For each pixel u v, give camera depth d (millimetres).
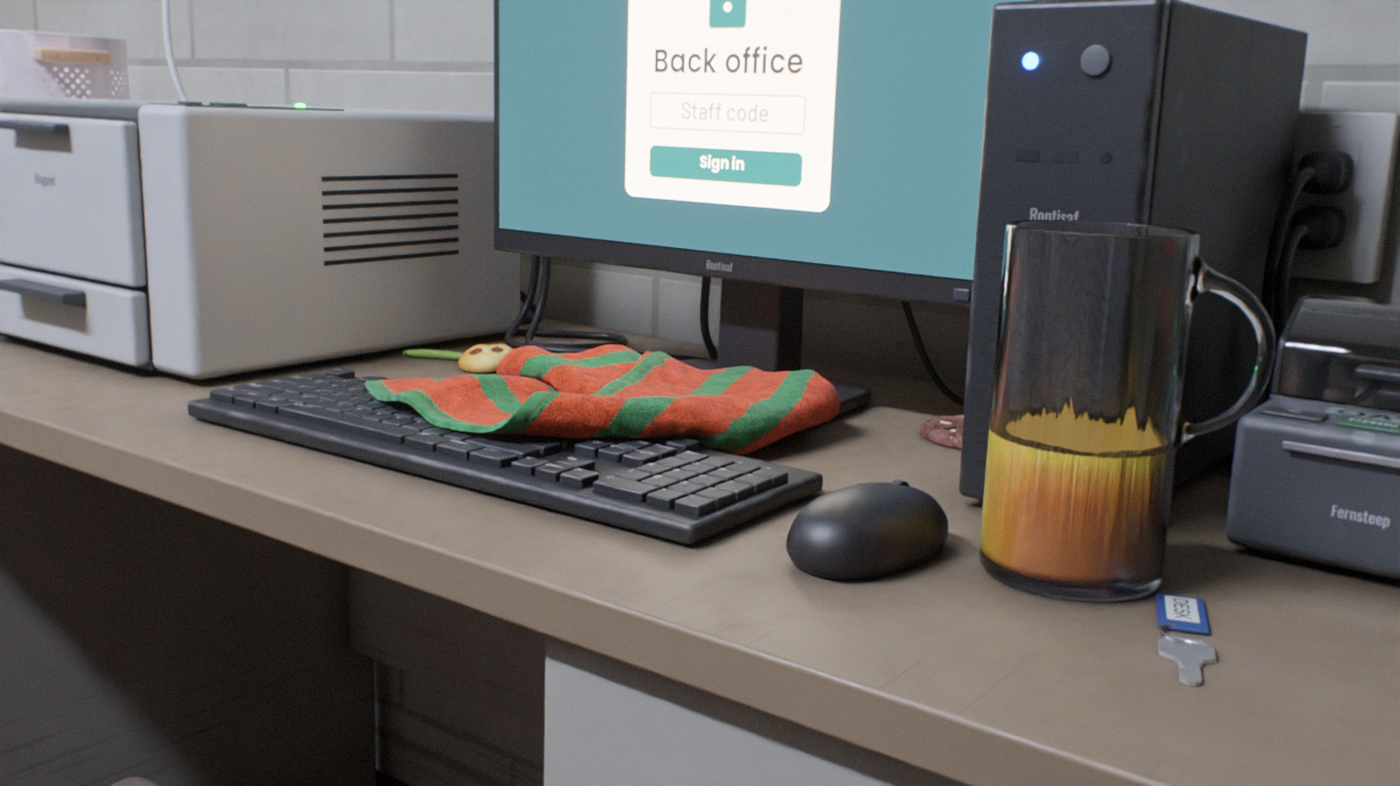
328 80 1629
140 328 1056
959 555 699
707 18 989
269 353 1080
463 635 1525
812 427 975
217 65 1761
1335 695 543
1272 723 515
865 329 1217
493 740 1619
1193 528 761
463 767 1661
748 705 573
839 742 561
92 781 1410
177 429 908
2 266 1173
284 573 1565
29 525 1313
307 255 1095
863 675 544
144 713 1446
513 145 1129
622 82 1047
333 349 1130
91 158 1053
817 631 589
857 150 927
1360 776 476
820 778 570
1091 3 696
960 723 510
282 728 1597
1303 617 628
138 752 1448
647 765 632
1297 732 508
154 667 1447
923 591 644
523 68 1109
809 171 954
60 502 1335
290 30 1659
